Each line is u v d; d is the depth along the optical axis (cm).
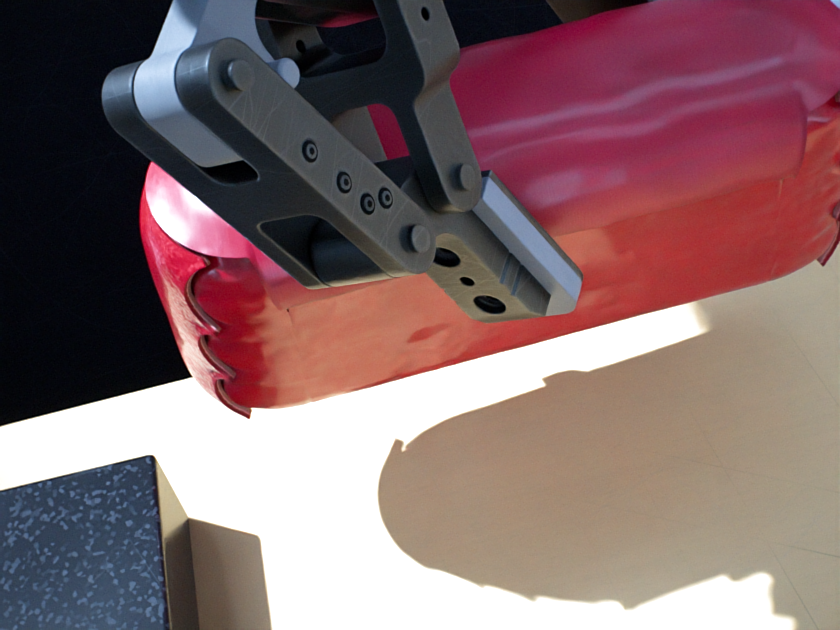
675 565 40.2
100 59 53.7
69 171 55.7
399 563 41.4
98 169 55.9
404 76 30.2
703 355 43.5
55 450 45.0
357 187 29.0
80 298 58.3
